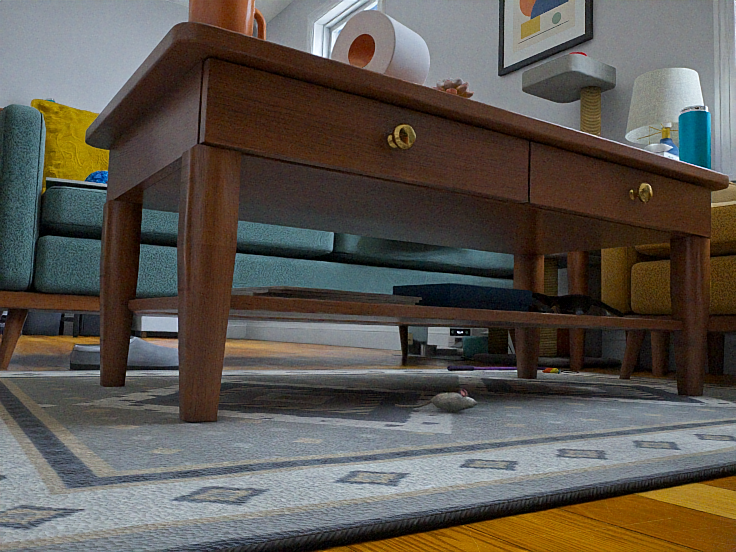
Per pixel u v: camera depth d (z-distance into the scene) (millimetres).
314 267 1867
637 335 1705
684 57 2488
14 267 1449
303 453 572
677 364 1287
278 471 495
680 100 2218
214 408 740
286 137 786
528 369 1614
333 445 617
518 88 3208
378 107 861
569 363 2411
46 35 4955
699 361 1269
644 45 2636
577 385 1466
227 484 450
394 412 876
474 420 820
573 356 2315
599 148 1068
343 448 603
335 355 2843
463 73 3560
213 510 386
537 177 1021
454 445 635
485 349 2897
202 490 430
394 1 4166
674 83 2233
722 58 2346
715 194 1909
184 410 736
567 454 606
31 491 414
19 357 1919
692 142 1607
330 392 1127
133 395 971
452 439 670
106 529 341
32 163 1479
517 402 1058
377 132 859
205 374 734
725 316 1476
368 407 925
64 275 1508
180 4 5534
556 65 2576
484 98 3407
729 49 2334
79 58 5079
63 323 4853
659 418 898
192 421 726
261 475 481
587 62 2551
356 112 842
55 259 1499
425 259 2073
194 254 726
